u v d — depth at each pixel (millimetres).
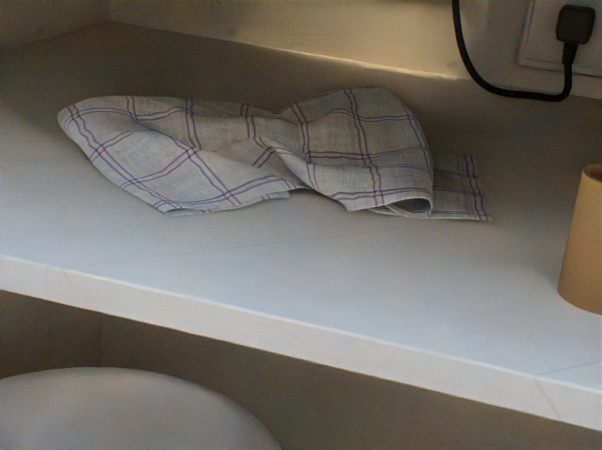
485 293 459
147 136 561
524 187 612
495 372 395
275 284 445
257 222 513
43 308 956
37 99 686
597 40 794
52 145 597
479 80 802
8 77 732
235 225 507
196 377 1081
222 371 1069
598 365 405
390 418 1028
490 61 879
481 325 428
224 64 846
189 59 850
